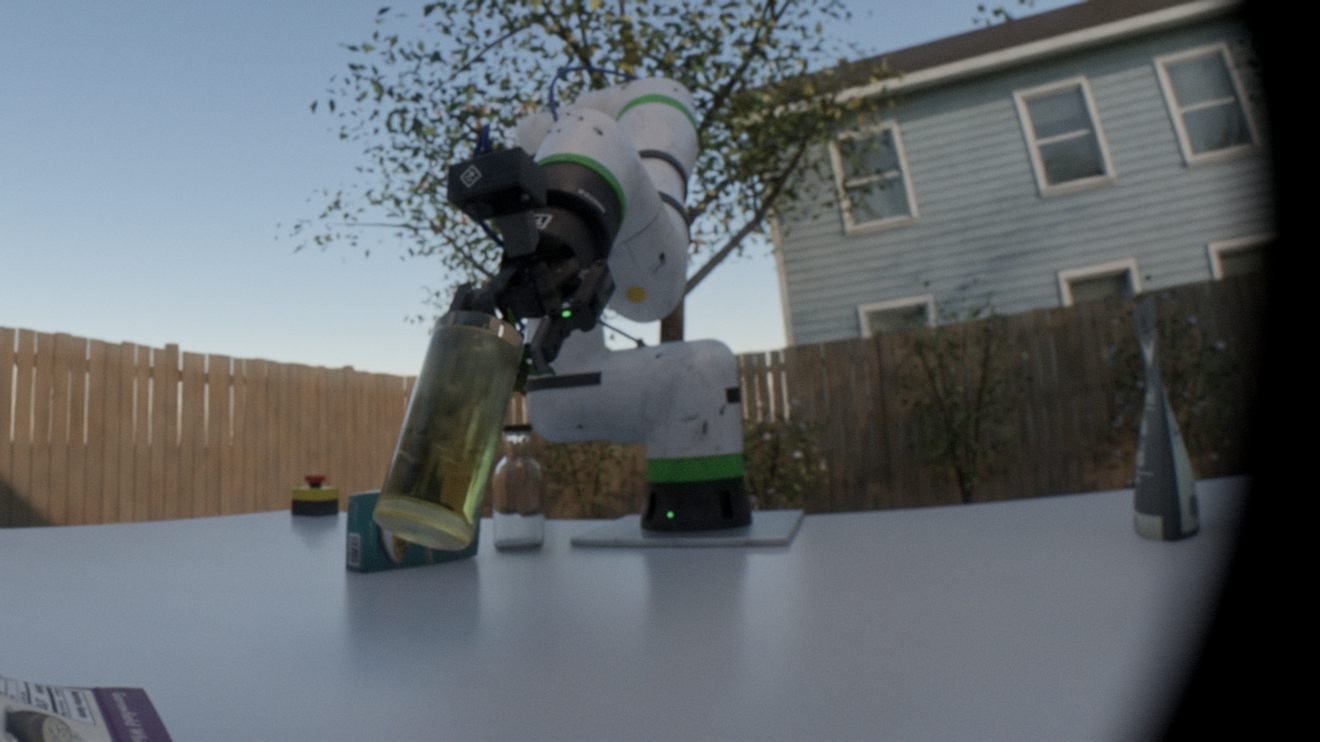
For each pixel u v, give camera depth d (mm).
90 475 5075
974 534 503
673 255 664
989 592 334
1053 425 4140
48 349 5027
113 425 5285
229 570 806
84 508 4997
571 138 651
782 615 410
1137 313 389
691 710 288
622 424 901
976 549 449
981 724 185
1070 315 4160
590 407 934
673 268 664
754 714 265
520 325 1070
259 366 6427
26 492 4718
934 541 518
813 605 417
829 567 517
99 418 5211
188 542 1038
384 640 492
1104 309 3911
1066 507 501
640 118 886
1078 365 4042
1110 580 274
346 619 562
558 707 325
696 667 347
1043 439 4190
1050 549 381
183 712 358
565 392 963
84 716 319
